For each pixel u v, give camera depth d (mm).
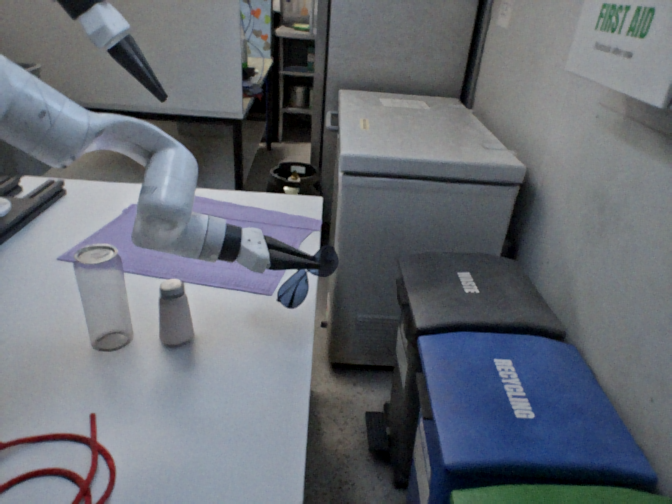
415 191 1491
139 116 2280
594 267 1200
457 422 883
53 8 2038
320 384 1784
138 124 685
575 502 747
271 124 4009
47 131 573
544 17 1589
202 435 670
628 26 888
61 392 717
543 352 1051
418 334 1181
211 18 2078
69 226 1154
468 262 1373
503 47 1948
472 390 943
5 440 642
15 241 1076
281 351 830
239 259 795
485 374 979
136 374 759
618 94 1156
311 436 1580
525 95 1698
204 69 2176
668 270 949
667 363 938
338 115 1894
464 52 2275
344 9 2181
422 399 950
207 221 773
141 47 2122
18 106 550
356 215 1528
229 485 609
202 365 787
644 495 776
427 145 1567
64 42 2101
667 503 776
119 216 1213
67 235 1117
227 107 2260
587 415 906
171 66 2164
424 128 1752
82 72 2162
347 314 1716
